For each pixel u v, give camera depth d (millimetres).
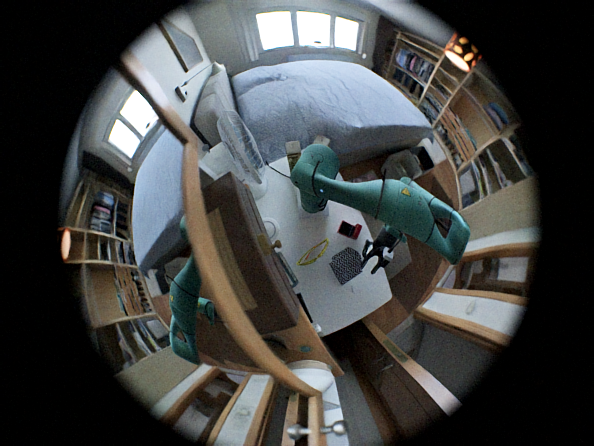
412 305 1218
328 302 594
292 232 645
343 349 1184
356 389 389
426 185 1441
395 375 141
